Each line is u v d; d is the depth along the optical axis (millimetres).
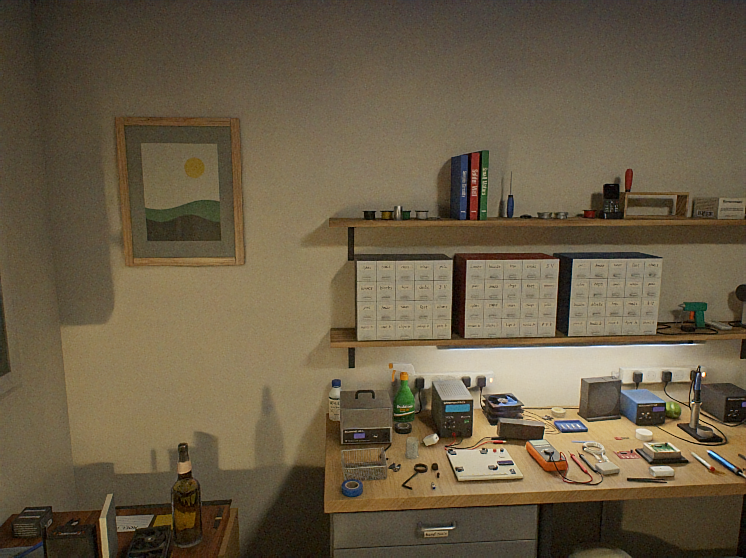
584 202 2074
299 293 2046
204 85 1901
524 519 1613
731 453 1814
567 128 2024
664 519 2325
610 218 1958
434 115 1979
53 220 1935
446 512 1590
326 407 2126
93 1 1831
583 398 2073
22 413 1749
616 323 1970
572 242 2096
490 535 1613
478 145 2008
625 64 2002
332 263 2037
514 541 1623
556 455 1730
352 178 1992
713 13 1997
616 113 2029
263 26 1885
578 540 2309
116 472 2103
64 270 1966
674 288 2159
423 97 1965
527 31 1956
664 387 2169
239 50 1892
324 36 1906
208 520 1629
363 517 1572
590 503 2285
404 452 1817
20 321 1743
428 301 1903
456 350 2130
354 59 1926
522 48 1965
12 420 1694
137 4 1843
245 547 2196
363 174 1993
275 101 1928
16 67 1736
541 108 2004
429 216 2037
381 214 1919
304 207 1996
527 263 1908
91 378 2036
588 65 1992
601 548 2055
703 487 1628
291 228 2004
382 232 2033
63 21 1834
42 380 1871
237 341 2057
